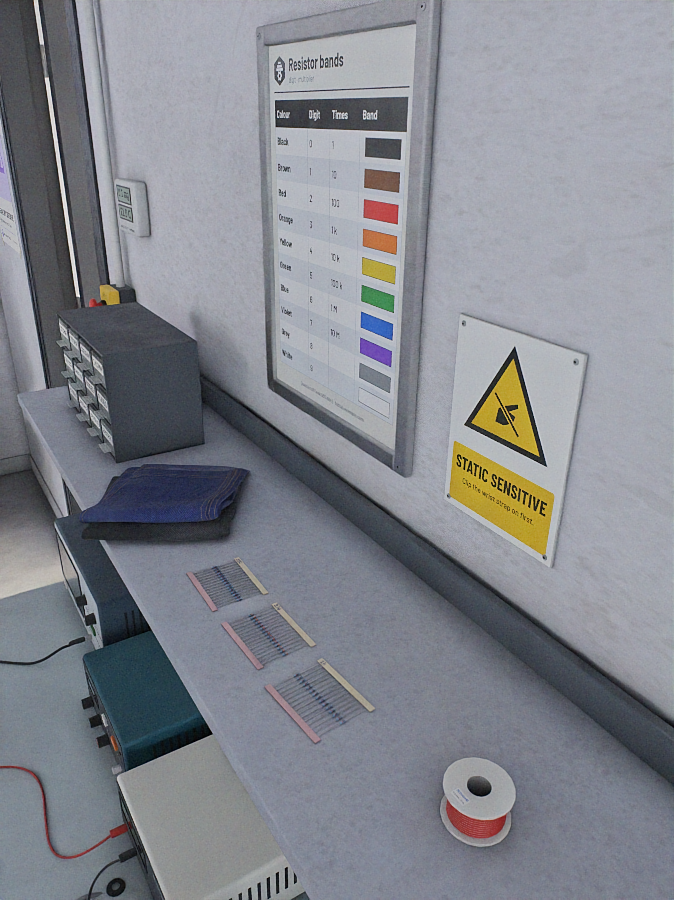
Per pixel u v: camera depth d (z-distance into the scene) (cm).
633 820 52.5
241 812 89.6
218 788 92.7
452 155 64.1
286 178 89.1
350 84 73.7
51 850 94.6
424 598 76.5
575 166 53.3
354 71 72.7
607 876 48.6
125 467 104.2
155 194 132.5
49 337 273.8
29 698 119.4
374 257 76.7
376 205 74.4
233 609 74.5
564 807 53.4
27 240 257.9
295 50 81.1
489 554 71.7
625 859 49.7
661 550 54.1
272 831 52.9
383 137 71.0
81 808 100.6
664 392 51.0
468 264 65.3
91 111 155.9
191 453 108.7
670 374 50.3
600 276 53.5
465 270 65.8
